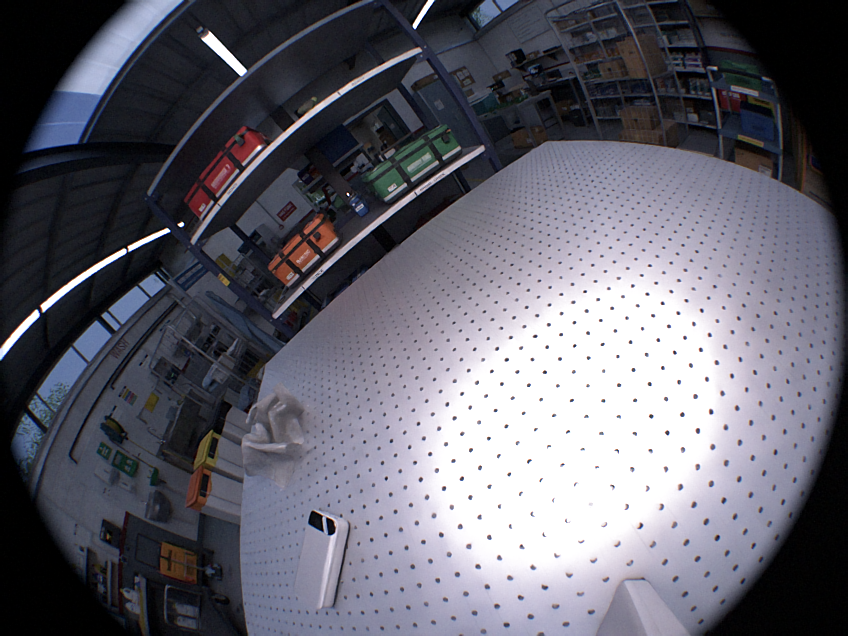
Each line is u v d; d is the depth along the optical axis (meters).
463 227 0.622
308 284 1.141
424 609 0.140
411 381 0.381
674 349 0.174
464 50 3.295
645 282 0.239
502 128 4.519
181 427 2.156
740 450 0.068
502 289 0.395
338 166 1.404
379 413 0.374
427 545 0.198
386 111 3.937
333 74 3.091
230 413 1.771
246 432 1.797
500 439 0.245
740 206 0.148
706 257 0.183
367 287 0.724
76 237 0.826
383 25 2.419
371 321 0.577
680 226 0.233
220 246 4.122
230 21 0.692
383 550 0.214
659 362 0.180
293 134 0.794
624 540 0.104
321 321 0.775
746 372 0.095
